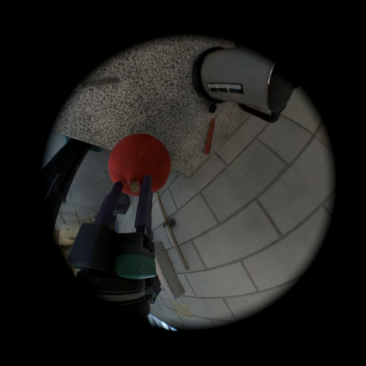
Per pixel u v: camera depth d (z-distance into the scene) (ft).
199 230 1.505
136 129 0.771
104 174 3.580
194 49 0.355
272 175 0.951
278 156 0.917
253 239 0.945
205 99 0.784
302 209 0.622
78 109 0.342
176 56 0.380
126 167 0.481
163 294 1.271
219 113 0.997
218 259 1.160
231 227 1.186
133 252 0.180
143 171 0.520
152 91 0.565
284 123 0.842
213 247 1.272
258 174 1.082
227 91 0.482
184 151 1.276
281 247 0.676
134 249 0.186
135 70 0.371
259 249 0.853
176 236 1.806
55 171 0.718
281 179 0.864
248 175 1.175
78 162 1.242
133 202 3.767
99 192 4.086
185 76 0.547
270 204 0.913
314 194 0.543
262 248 0.832
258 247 0.869
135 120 0.700
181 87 0.624
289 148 0.808
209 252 1.288
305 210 0.593
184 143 1.172
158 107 0.704
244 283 0.784
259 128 1.117
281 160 0.884
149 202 0.380
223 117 1.064
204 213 1.517
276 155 0.937
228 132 1.315
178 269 1.577
